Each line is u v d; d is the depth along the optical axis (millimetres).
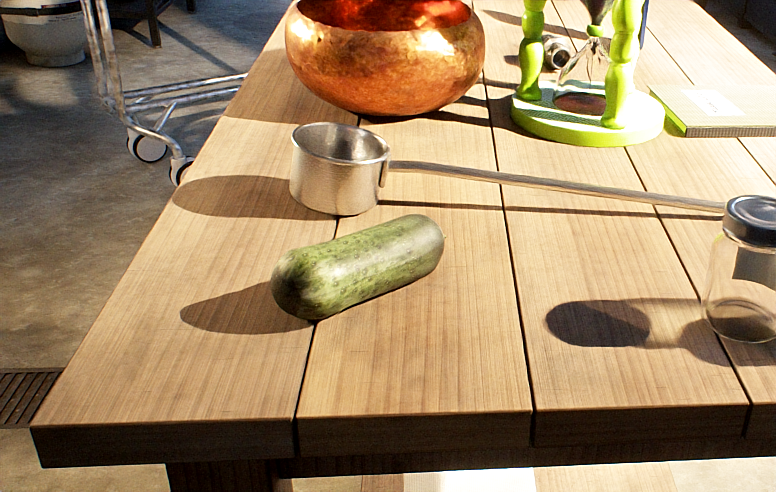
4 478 1546
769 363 621
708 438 588
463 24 947
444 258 710
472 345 606
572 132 952
